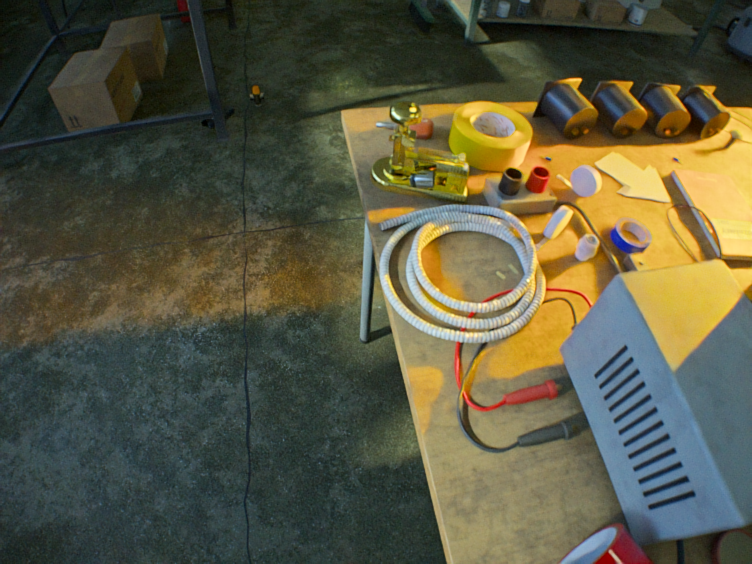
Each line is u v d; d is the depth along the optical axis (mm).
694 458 320
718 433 314
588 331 462
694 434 319
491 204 672
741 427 317
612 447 433
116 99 1944
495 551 408
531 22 2631
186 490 1146
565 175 739
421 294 570
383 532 1112
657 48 2958
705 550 402
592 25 2688
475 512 430
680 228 681
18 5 3211
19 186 1827
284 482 1178
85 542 1039
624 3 2951
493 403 500
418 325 545
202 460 1198
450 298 564
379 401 1327
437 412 492
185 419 1264
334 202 1799
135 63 2225
